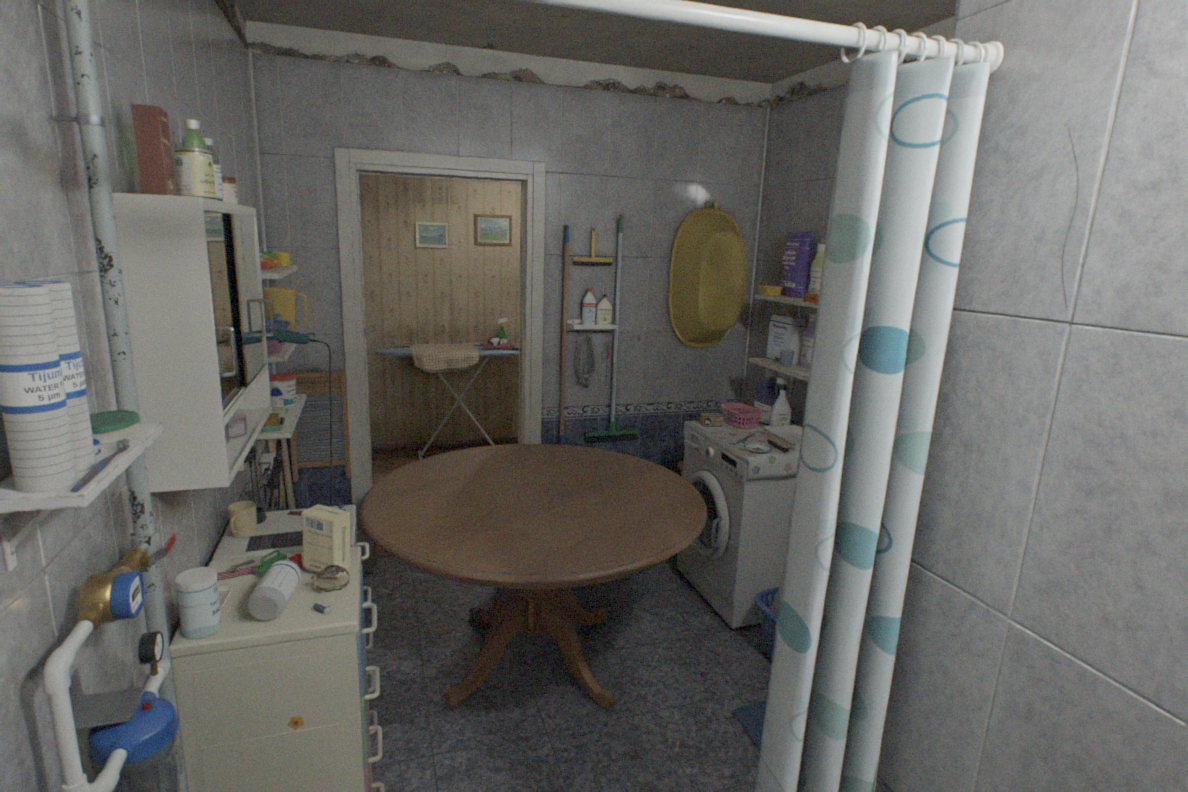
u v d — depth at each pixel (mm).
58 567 986
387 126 3024
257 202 2851
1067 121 797
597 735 2396
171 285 1306
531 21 2657
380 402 5309
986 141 902
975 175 920
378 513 2409
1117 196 747
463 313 5348
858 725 1037
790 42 2814
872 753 1021
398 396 5341
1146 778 741
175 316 1321
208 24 2083
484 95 3120
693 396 3833
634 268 3544
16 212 910
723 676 2747
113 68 1281
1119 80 741
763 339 3704
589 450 3212
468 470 2881
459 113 3105
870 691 1012
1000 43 877
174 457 1379
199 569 1485
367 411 3372
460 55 3053
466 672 2716
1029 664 871
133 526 1183
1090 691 797
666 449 3859
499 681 2668
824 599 949
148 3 1506
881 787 1145
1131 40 728
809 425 924
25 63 951
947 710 1003
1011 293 875
